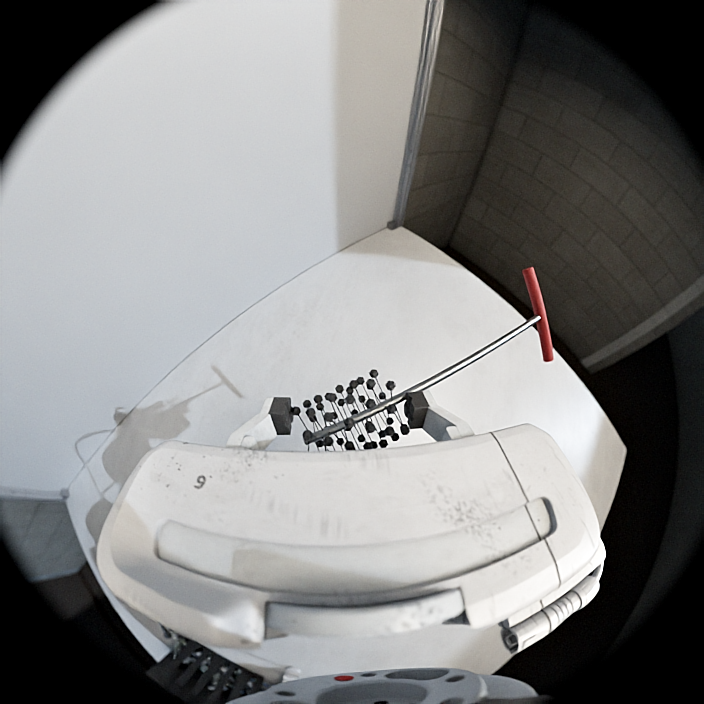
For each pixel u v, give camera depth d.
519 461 0.068
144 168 0.153
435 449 0.080
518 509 0.052
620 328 0.938
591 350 1.268
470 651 0.161
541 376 0.488
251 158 0.267
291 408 0.130
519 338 0.538
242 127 0.210
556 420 0.432
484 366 0.496
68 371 0.201
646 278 0.593
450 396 0.462
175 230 0.266
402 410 0.447
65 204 0.084
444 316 0.555
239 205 0.325
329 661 0.170
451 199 1.266
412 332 0.529
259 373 0.470
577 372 1.384
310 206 0.445
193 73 0.088
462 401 0.457
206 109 0.149
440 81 0.408
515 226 1.281
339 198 0.482
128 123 0.085
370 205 0.576
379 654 0.185
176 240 0.280
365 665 0.165
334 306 0.554
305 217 0.461
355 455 0.079
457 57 0.308
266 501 0.060
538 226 1.129
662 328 0.587
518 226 1.261
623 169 0.367
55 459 0.194
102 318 0.235
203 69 0.091
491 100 0.602
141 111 0.086
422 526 0.053
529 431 0.080
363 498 0.063
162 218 0.232
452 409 0.449
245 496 0.060
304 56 0.145
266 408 0.114
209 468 0.068
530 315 1.617
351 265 0.621
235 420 0.421
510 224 1.303
